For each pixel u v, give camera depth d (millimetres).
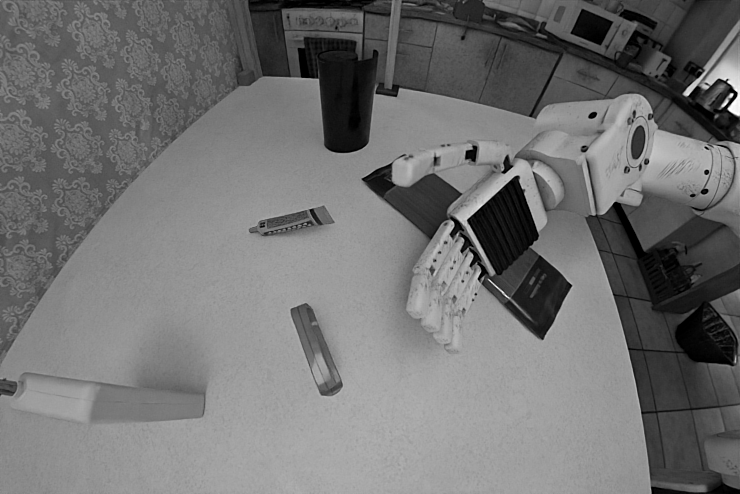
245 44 555
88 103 260
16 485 104
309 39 1348
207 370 222
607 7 1054
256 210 353
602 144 143
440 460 190
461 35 1223
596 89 1222
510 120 588
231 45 538
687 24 943
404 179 119
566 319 278
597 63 1092
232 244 316
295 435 197
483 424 210
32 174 204
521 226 198
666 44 1138
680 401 790
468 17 1106
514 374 239
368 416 213
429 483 178
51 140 220
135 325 237
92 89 259
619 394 218
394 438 202
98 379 193
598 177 152
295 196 374
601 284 311
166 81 392
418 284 166
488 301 291
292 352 244
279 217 306
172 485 153
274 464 180
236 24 511
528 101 1430
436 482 178
